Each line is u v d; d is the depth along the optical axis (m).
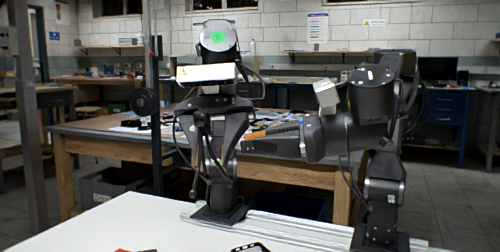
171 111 2.919
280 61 5.157
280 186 2.680
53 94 3.429
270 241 0.837
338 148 0.460
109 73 6.417
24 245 0.805
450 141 4.378
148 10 1.533
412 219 2.591
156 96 1.554
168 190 2.705
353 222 2.223
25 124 2.144
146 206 1.035
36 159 2.212
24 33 2.080
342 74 4.489
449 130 4.440
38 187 2.238
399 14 4.452
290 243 0.822
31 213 2.260
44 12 5.904
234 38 0.533
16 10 2.025
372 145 0.459
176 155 1.914
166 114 2.706
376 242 0.765
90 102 6.742
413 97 0.606
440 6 4.262
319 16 4.838
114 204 1.046
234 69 0.508
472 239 2.292
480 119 4.235
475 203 2.891
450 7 4.223
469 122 4.338
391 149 0.758
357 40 4.702
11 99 2.115
